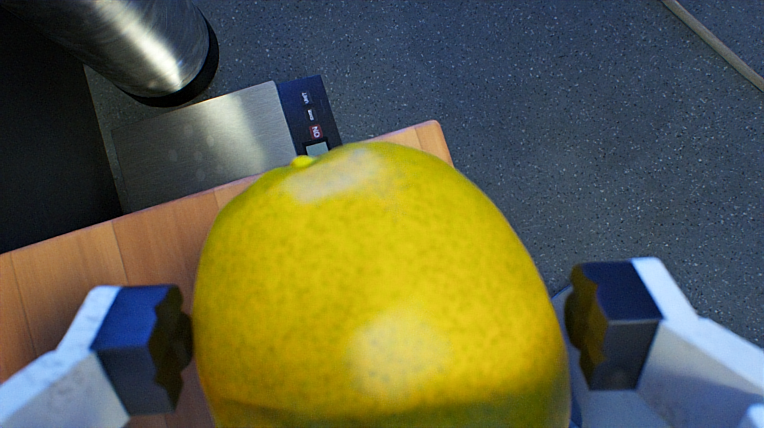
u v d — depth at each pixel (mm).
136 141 1071
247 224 99
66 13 723
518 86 1139
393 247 90
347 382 86
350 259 89
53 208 867
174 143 1071
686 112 1134
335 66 1143
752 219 1114
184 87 1067
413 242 90
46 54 998
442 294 88
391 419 86
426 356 86
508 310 93
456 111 1134
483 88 1139
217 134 1072
